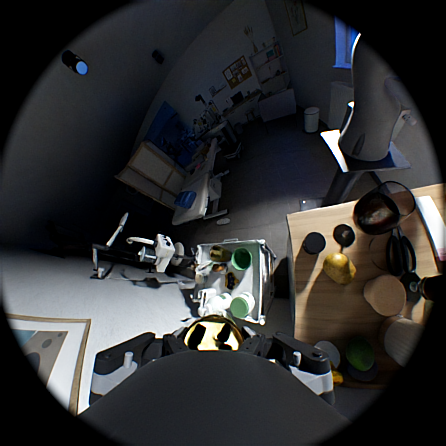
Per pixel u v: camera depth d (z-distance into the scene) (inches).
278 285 35.80
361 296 5.06
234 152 75.50
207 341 3.24
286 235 40.92
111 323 9.06
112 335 7.25
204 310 12.53
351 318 4.93
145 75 32.82
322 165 37.33
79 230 38.58
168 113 173.94
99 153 48.83
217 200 75.43
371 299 3.69
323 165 36.97
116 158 86.55
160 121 167.61
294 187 44.87
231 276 18.89
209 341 3.24
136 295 21.80
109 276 27.53
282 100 42.19
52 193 20.57
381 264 4.47
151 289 29.98
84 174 42.69
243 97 66.94
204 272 23.82
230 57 40.68
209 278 22.30
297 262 11.06
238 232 57.53
